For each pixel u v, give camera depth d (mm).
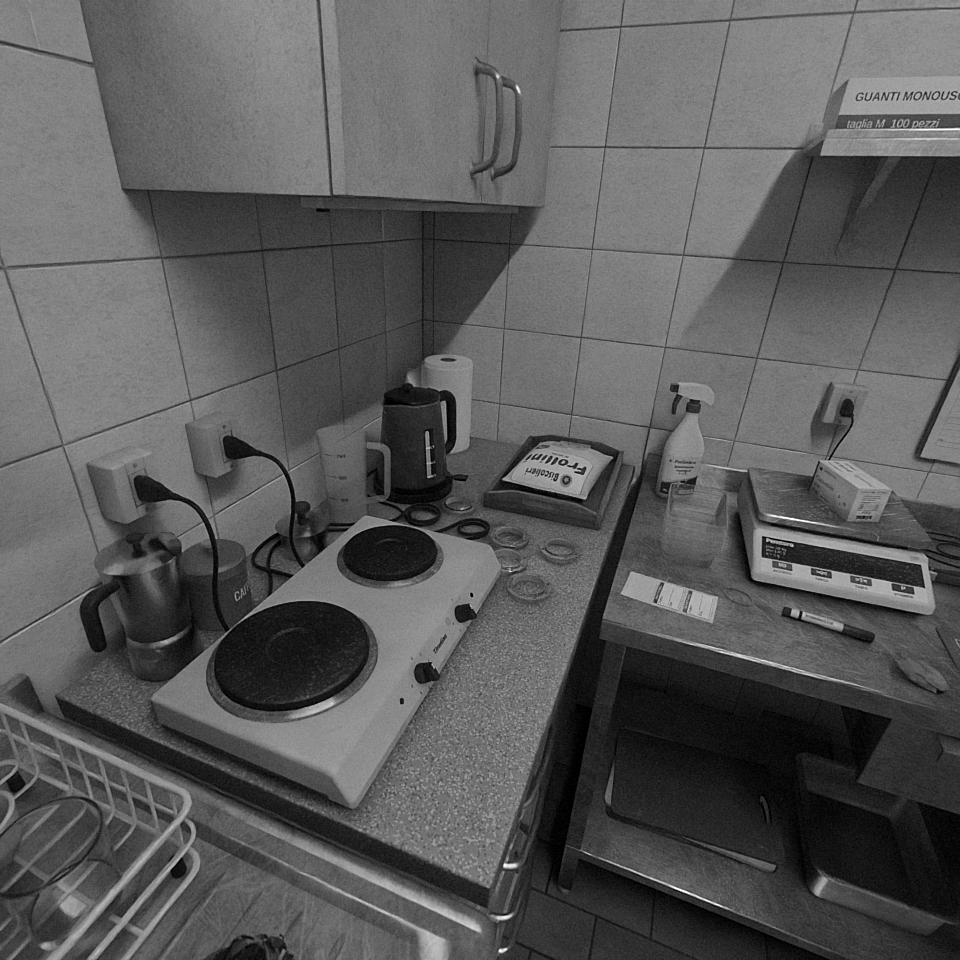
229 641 695
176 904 516
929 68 965
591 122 1175
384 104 609
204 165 624
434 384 1384
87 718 707
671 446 1268
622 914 1328
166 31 575
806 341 1203
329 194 586
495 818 595
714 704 1694
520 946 1262
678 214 1189
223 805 594
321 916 512
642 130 1149
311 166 580
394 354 1400
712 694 1681
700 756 1454
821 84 1023
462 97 774
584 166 1214
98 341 691
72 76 605
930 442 1186
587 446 1489
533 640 845
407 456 1174
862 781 887
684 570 1062
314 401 1133
